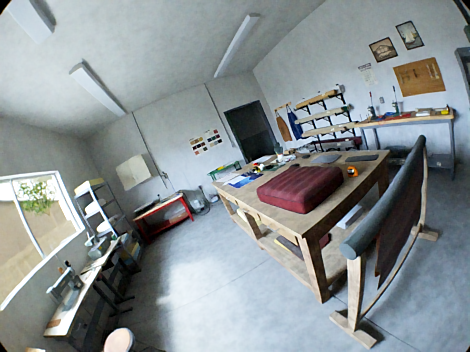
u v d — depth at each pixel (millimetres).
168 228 4326
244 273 1820
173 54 2437
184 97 4413
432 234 829
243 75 4907
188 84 4143
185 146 4566
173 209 4598
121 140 3960
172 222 4032
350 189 950
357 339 593
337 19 1858
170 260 2705
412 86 1451
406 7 659
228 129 4918
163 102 4238
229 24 2145
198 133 4649
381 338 503
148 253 3281
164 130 4335
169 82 3487
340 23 1873
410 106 1668
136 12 1107
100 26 980
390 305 681
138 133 4104
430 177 1434
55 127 2059
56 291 793
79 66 1277
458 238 567
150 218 4398
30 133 1355
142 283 2249
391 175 2086
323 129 3455
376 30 1422
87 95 2049
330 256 1301
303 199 937
